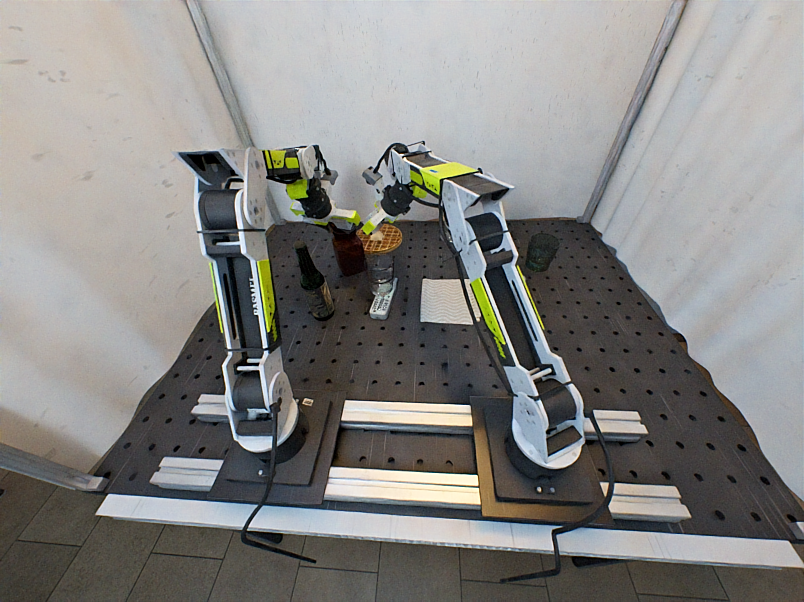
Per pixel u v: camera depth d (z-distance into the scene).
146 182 0.637
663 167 0.748
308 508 0.480
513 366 0.397
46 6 0.462
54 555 1.134
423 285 0.846
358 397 0.616
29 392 0.447
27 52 0.448
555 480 0.440
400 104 0.874
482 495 0.443
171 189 0.695
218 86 0.849
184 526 1.185
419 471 0.511
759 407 0.526
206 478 0.482
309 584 1.046
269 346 0.411
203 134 0.799
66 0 0.486
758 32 0.528
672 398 0.583
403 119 0.900
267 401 0.410
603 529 0.445
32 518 1.226
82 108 0.519
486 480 0.457
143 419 0.603
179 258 0.731
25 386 0.442
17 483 1.326
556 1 0.701
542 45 0.759
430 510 0.470
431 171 0.473
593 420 0.381
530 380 0.378
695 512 0.452
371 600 1.010
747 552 0.418
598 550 0.428
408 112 0.884
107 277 0.558
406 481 0.466
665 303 0.738
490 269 0.455
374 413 0.556
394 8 0.730
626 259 0.881
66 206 0.498
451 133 0.924
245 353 0.443
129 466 0.538
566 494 0.426
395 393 0.619
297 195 0.612
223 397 0.586
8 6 0.424
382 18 0.744
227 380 0.405
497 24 0.734
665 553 0.422
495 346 0.429
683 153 0.682
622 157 0.894
